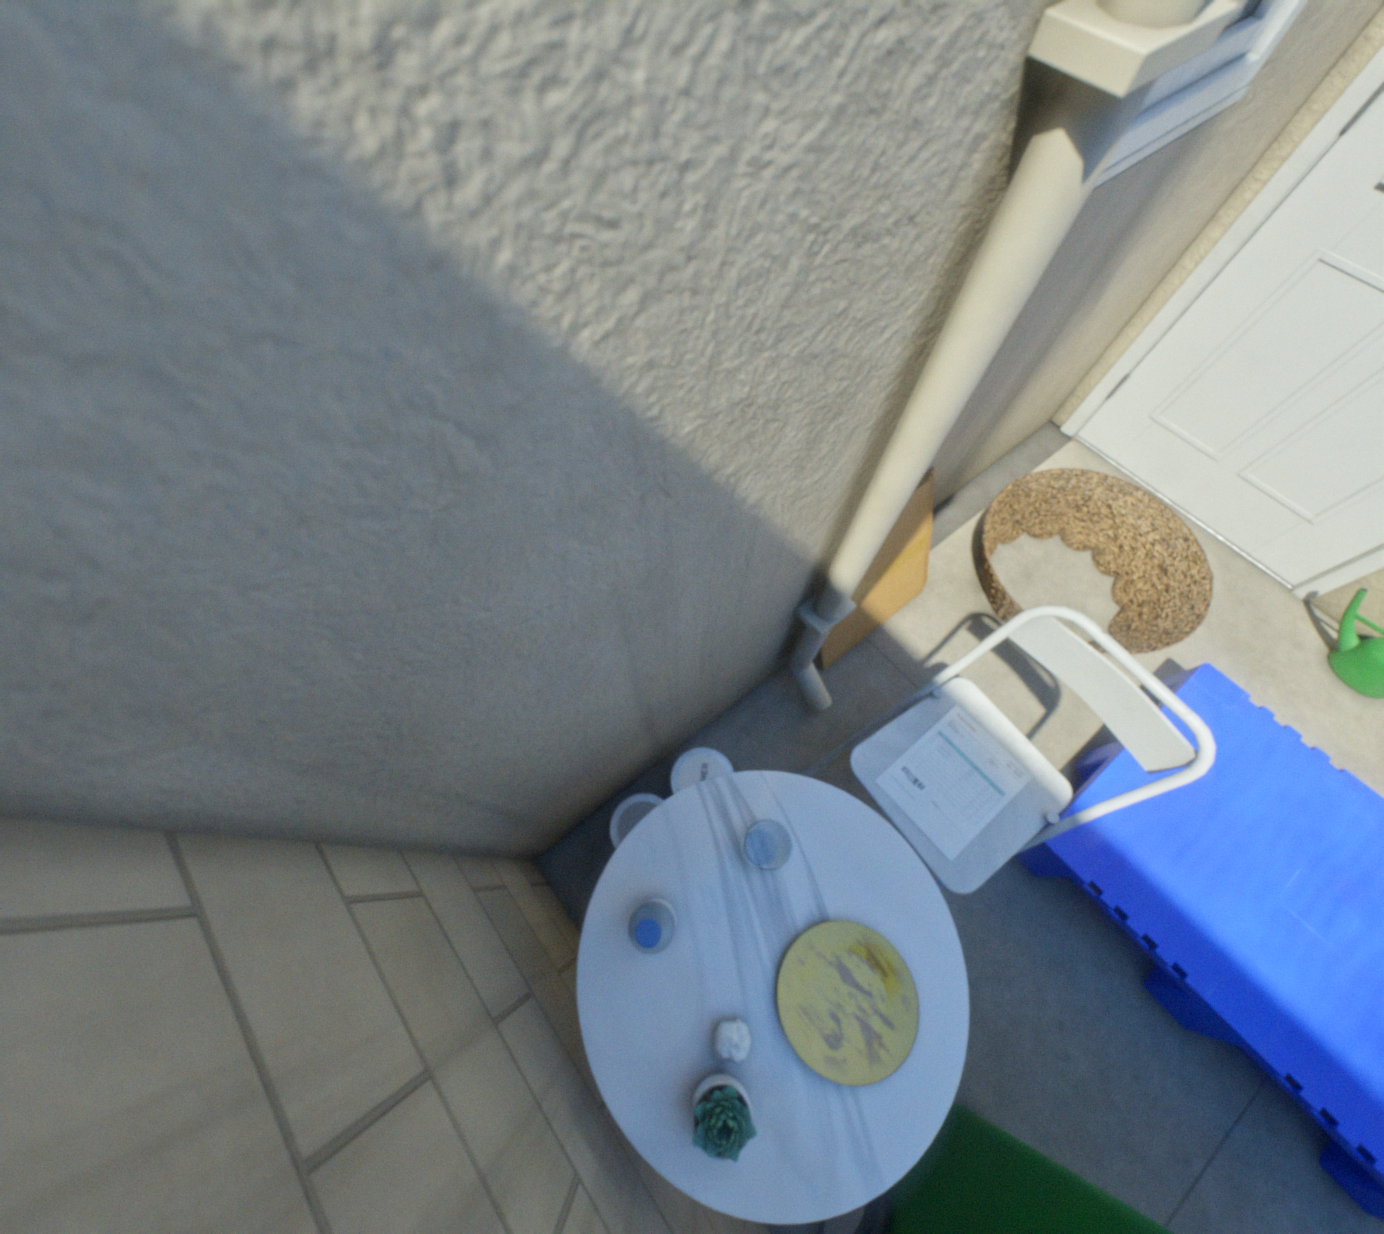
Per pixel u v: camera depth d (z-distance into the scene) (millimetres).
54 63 166
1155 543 2006
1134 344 1863
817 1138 766
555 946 1217
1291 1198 1277
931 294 610
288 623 380
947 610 1898
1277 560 1913
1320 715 1743
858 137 382
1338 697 1767
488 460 386
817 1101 783
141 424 245
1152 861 1391
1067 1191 907
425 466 357
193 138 194
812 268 453
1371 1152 1160
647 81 273
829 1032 811
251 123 200
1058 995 1441
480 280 292
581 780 1231
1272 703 1760
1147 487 2107
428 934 743
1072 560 1978
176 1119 326
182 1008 374
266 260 231
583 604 630
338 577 378
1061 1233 858
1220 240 1560
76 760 354
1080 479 1854
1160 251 1471
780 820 937
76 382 222
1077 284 1249
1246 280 1577
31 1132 267
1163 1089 1360
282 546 334
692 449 537
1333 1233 1253
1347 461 1629
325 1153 398
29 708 309
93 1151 283
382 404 308
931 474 1609
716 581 846
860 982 837
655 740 1413
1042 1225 892
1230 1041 1288
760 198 368
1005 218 526
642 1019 823
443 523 403
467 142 245
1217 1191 1283
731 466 611
